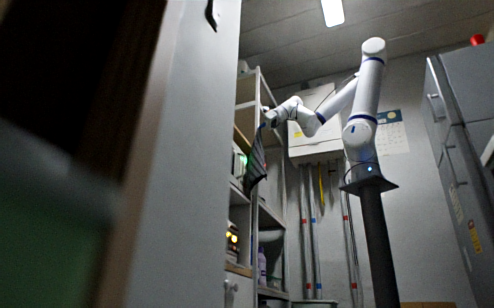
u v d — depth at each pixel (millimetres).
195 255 754
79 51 722
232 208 1734
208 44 1028
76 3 733
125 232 542
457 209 1618
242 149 1820
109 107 692
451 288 1793
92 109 706
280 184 2562
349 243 2060
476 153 1396
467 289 1761
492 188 1307
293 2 2220
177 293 666
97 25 789
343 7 2239
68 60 689
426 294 1830
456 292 1775
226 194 972
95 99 720
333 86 2513
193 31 938
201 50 970
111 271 500
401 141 2313
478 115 1464
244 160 1608
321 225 2273
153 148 650
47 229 210
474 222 1377
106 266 492
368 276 2003
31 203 202
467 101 1515
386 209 2142
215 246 854
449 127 1532
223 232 912
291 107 1887
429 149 2203
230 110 1117
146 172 618
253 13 2313
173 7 826
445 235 1926
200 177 835
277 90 3048
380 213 1557
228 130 1070
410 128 2330
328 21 2288
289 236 2334
